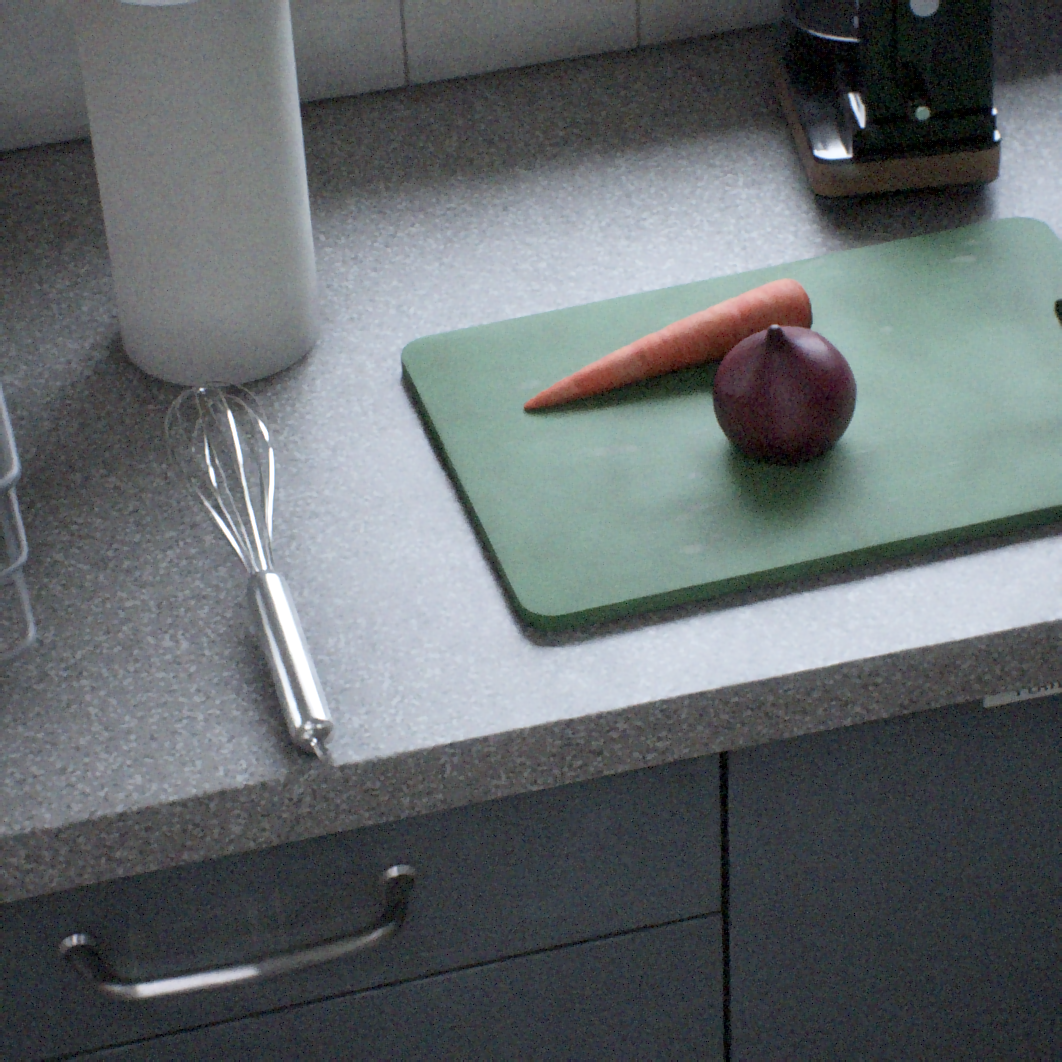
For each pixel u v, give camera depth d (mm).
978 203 1847
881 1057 1751
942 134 1824
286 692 1491
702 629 1546
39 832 1454
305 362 1747
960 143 1827
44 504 1652
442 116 1956
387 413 1704
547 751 1505
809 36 1919
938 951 1713
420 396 1697
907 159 1824
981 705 1616
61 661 1549
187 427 1702
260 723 1505
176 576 1599
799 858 1646
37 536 1631
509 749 1498
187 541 1621
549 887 1613
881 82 1804
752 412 1606
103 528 1633
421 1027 1647
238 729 1502
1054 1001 1760
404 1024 1643
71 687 1533
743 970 1684
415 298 1794
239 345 1718
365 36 1958
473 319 1774
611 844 1607
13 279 1827
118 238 1700
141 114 1635
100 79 1639
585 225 1848
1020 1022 1763
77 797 1469
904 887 1678
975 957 1723
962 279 1763
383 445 1681
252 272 1695
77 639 1562
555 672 1525
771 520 1595
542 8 1978
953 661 1538
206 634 1560
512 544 1589
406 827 1564
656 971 1668
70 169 1923
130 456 1683
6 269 1836
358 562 1601
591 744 1509
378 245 1840
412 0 1952
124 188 1672
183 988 1528
